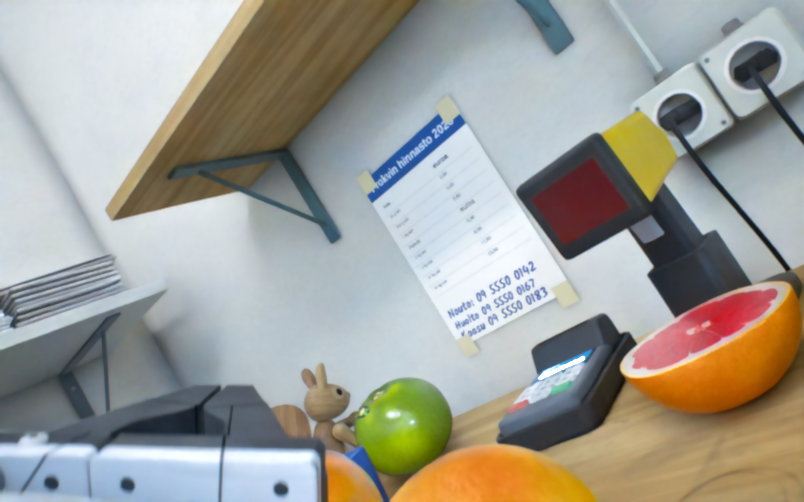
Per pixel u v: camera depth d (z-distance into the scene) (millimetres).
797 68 492
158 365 1252
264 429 149
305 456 111
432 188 783
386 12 703
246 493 111
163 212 1133
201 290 1132
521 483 214
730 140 583
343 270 916
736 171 587
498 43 686
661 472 332
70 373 1124
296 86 743
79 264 995
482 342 808
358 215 870
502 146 717
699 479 302
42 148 1306
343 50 727
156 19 1001
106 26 1081
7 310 907
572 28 637
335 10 634
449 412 638
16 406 1047
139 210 812
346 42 713
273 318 1038
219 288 1100
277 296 1017
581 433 454
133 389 1195
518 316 763
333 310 951
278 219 966
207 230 1074
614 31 615
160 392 1228
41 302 897
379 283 882
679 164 614
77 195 1292
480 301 788
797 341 323
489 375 816
